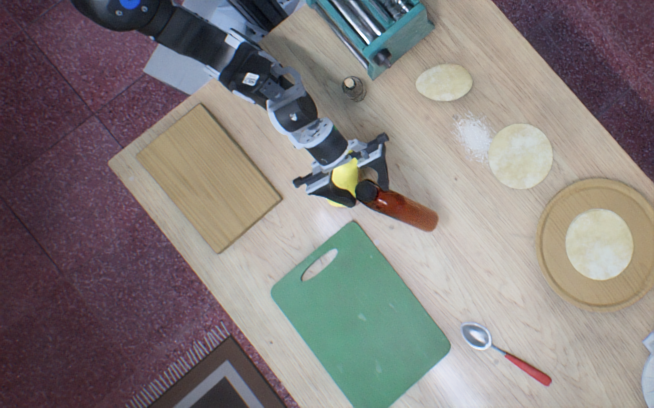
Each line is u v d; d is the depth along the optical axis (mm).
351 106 1764
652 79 2560
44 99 2546
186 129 1731
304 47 1783
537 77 1774
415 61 1779
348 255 1705
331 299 1691
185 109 1762
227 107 1763
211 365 2422
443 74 1752
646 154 2524
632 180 1741
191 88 2070
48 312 2451
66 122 2536
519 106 1764
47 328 2444
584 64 2567
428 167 1744
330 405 1671
